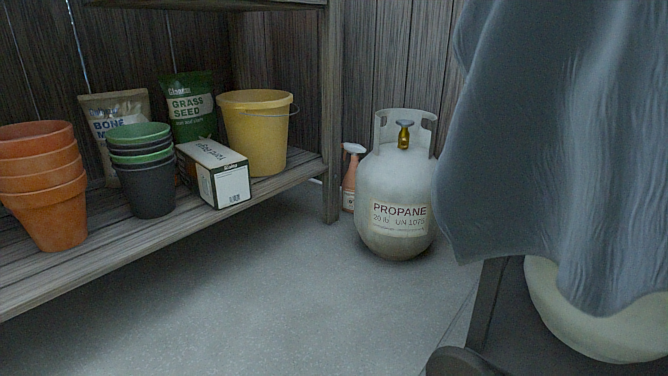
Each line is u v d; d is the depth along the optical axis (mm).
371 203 1050
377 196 1028
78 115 1080
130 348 818
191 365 781
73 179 729
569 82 393
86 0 1019
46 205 686
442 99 1180
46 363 774
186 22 1273
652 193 312
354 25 1307
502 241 539
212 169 880
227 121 1078
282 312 933
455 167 504
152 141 806
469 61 547
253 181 1108
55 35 984
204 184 935
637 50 283
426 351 825
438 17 1104
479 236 546
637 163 297
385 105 1330
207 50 1367
